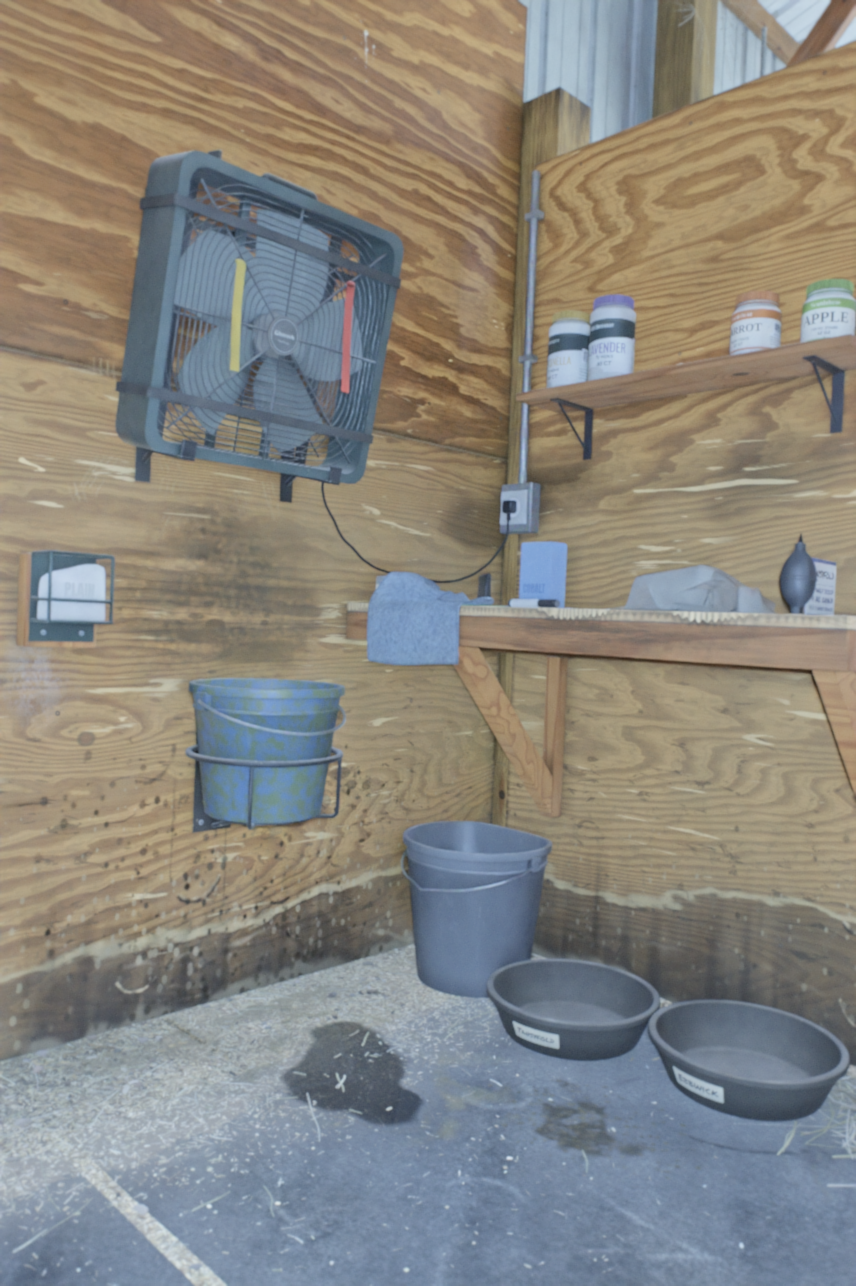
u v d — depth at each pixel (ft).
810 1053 5.945
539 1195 4.587
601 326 6.969
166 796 6.351
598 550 7.543
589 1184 4.695
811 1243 4.312
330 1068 5.782
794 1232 4.386
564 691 7.711
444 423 8.016
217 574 6.549
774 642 4.934
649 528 7.219
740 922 6.652
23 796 5.687
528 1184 4.673
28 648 5.669
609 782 7.435
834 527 6.236
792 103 6.484
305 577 7.074
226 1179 4.607
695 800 6.911
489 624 6.319
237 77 6.487
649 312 7.250
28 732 5.691
